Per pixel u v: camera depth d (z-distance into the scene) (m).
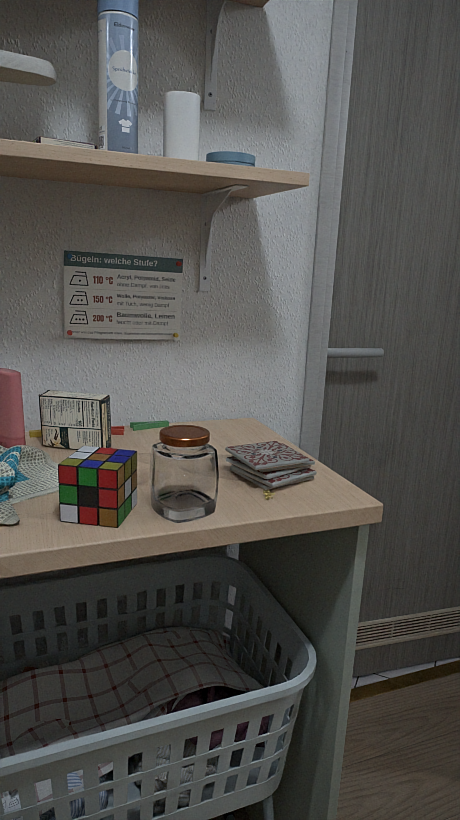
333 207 1.121
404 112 1.285
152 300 1.033
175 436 0.666
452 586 1.705
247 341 1.128
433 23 1.253
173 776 0.796
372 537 1.568
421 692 1.644
